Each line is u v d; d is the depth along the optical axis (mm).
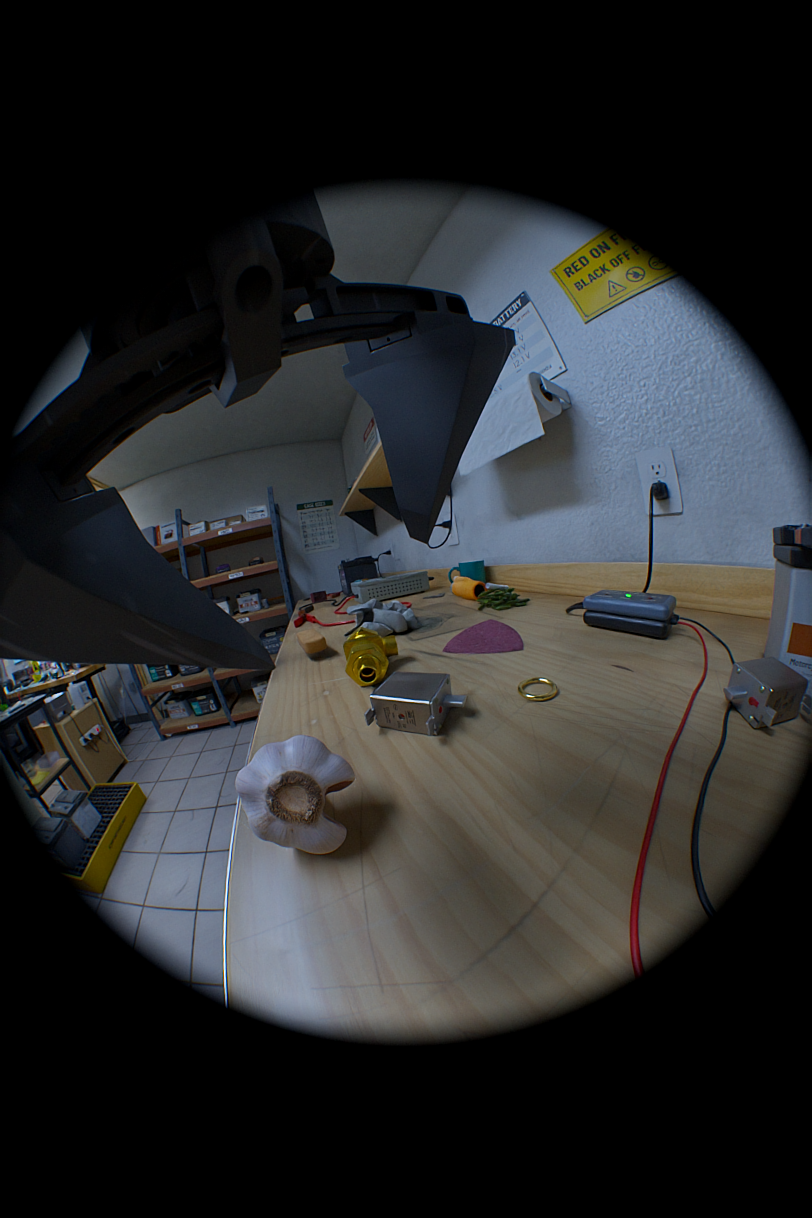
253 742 171
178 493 1603
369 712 175
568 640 272
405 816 101
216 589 1897
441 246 297
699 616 214
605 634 259
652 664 166
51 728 443
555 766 110
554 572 519
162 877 354
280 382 1112
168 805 761
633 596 244
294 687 275
